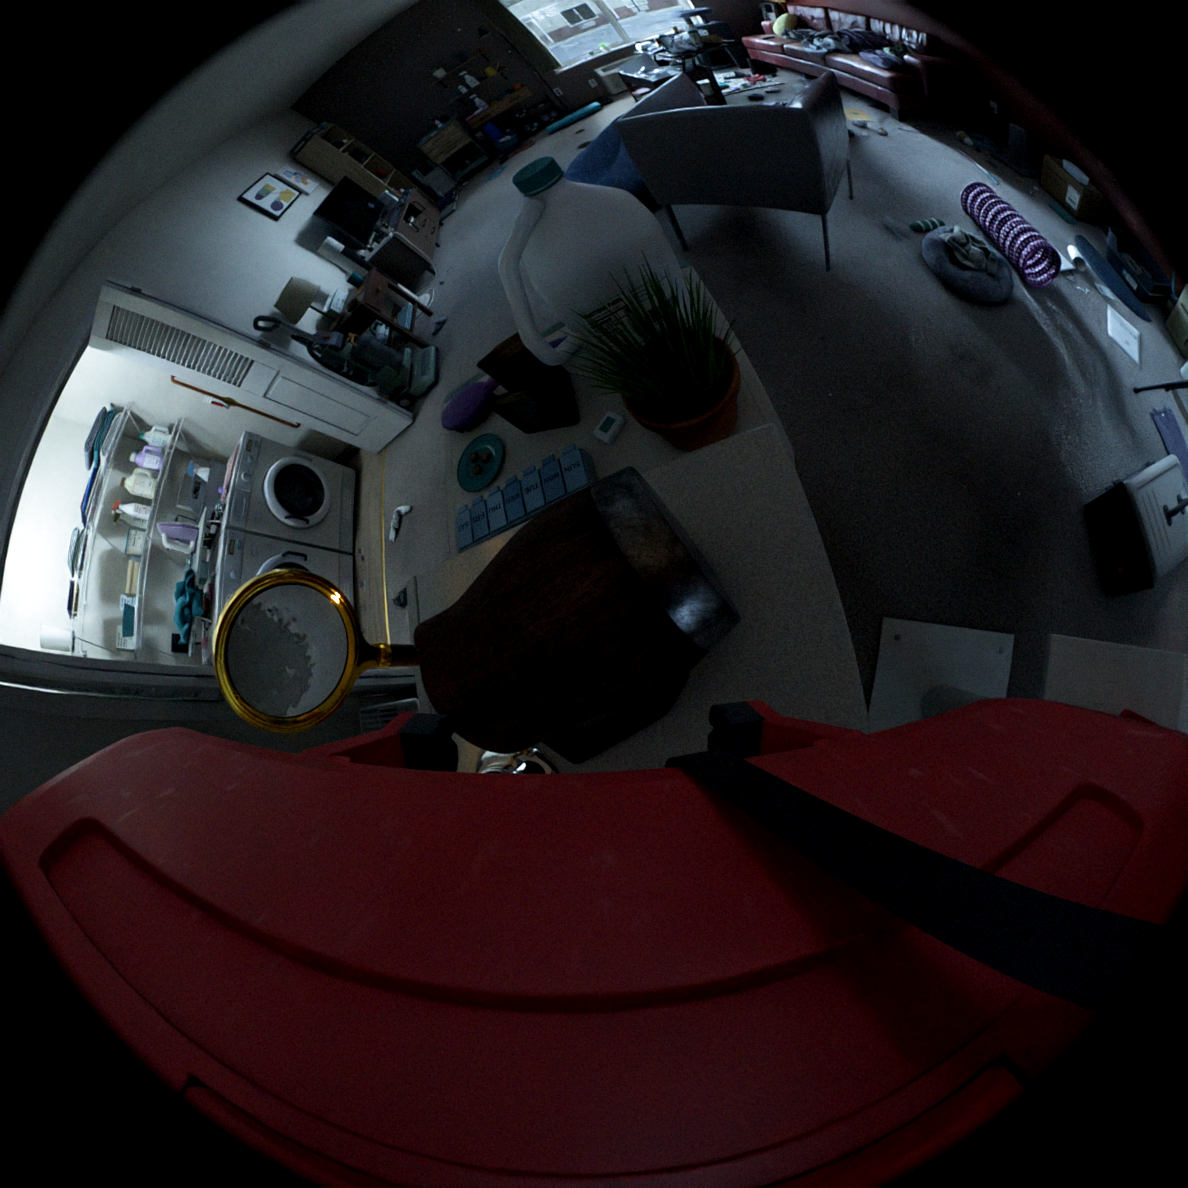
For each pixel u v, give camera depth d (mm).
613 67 1624
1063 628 639
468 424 552
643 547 175
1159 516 280
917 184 827
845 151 695
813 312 1101
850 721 223
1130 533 463
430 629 243
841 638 233
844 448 1036
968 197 602
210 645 1352
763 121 542
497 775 54
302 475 1927
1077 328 522
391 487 2050
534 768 316
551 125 2149
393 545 1957
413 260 2145
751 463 274
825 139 547
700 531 287
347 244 1988
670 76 1077
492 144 2526
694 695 274
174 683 721
